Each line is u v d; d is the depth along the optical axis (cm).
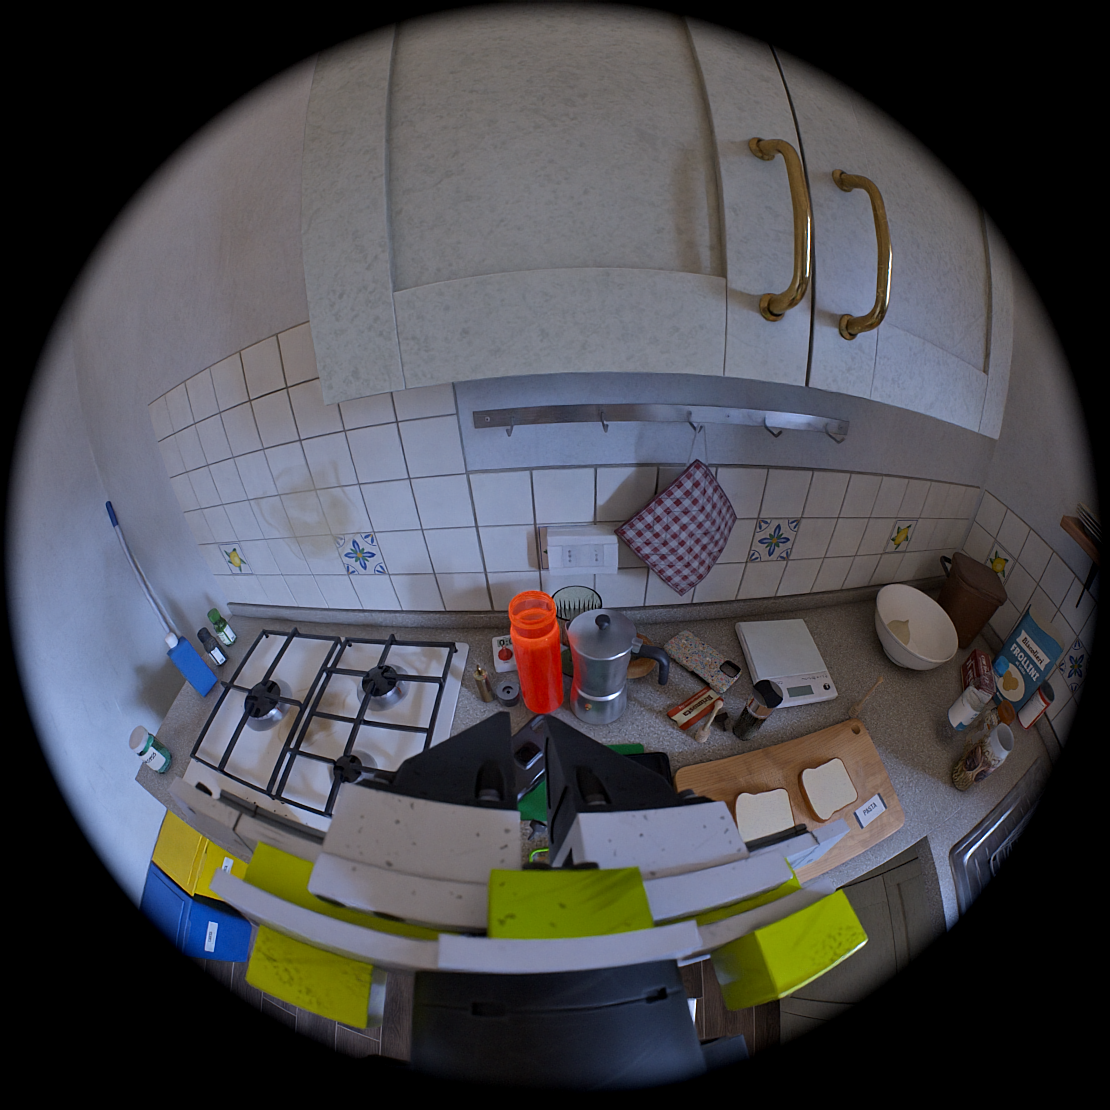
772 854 6.0
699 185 14.7
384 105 9.8
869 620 67.2
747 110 9.4
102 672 50.5
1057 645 19.2
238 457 55.3
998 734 23.6
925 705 44.7
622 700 55.9
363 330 20.2
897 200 10.5
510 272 18.6
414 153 13.4
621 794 8.6
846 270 15.7
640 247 17.9
